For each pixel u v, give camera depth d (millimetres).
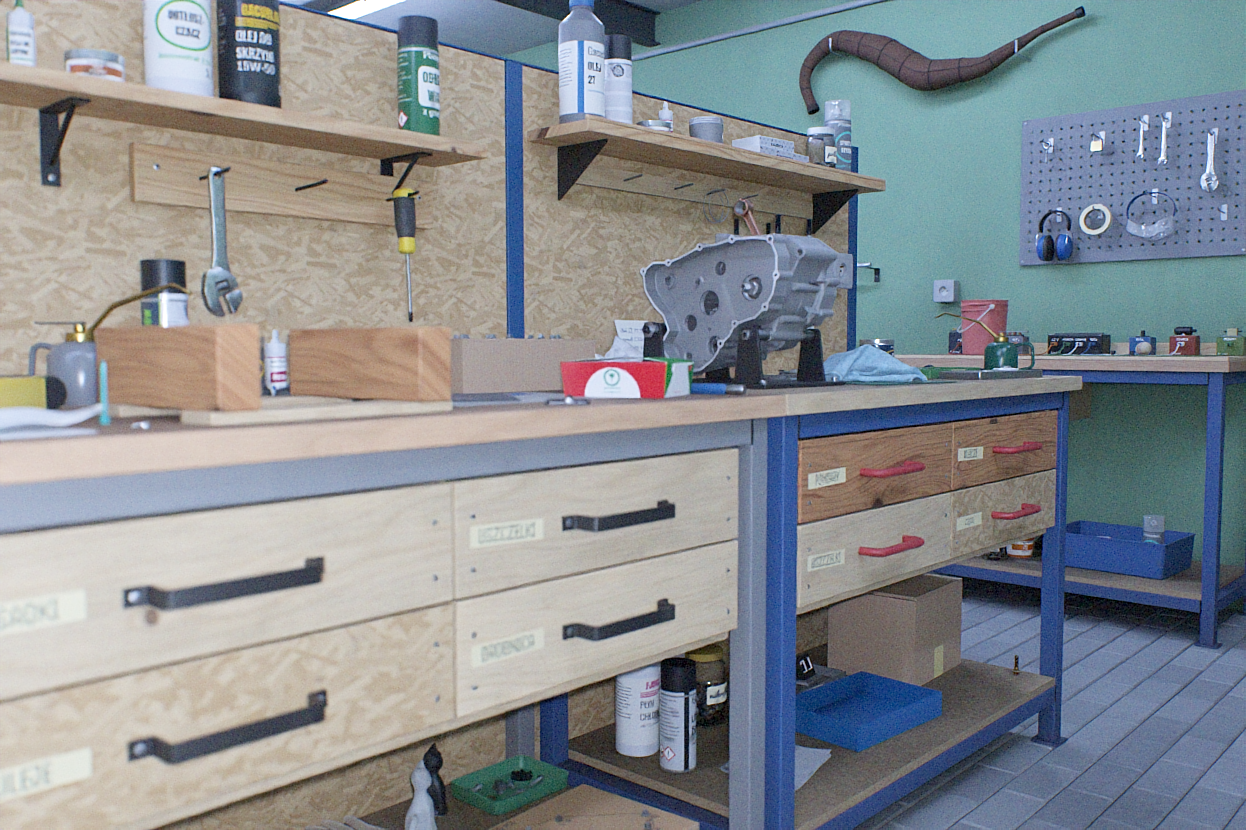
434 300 1870
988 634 3475
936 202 4480
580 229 2122
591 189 2140
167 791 961
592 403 1379
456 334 1909
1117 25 3965
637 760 2013
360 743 1108
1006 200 4279
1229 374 3313
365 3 5123
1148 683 2974
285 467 1032
